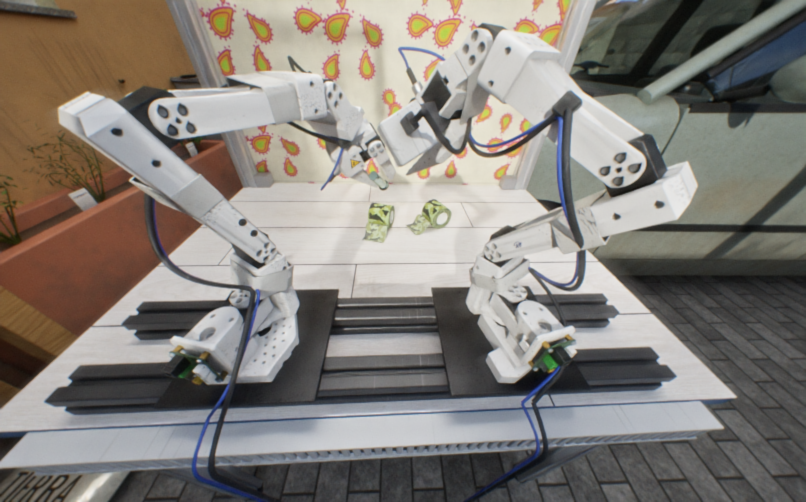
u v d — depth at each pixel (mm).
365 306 358
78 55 946
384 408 288
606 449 844
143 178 148
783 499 760
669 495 758
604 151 150
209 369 214
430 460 806
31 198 825
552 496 748
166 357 328
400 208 668
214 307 344
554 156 811
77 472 269
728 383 1035
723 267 1203
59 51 892
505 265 254
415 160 747
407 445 264
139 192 919
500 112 675
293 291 288
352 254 508
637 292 1432
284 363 279
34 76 831
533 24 562
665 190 138
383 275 462
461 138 247
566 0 540
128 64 1124
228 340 228
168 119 146
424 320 348
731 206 947
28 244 650
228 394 203
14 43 787
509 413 291
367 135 297
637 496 755
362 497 734
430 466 794
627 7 4584
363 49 575
